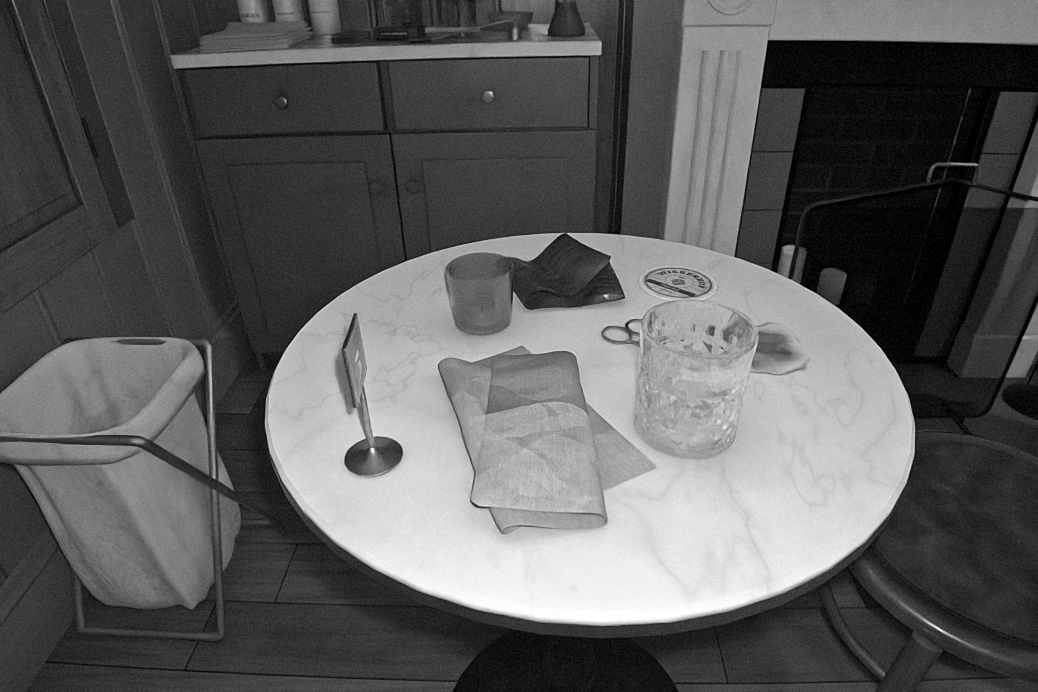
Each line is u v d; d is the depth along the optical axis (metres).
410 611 1.228
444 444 0.520
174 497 1.077
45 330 1.183
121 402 1.189
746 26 1.374
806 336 0.646
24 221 1.104
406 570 0.415
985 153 1.555
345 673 1.122
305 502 0.469
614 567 0.414
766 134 1.550
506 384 0.556
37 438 0.913
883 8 1.345
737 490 0.468
